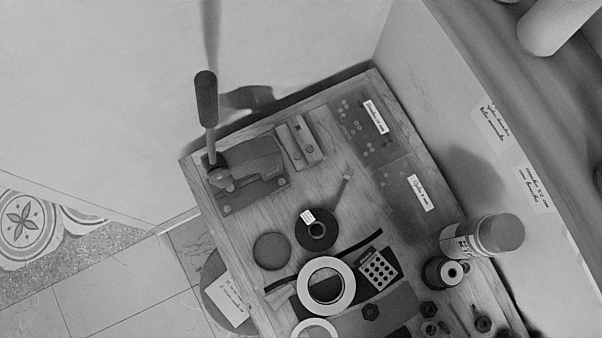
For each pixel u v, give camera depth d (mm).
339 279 866
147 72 630
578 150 378
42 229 1634
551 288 712
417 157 938
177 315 1556
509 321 840
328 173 926
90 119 664
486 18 416
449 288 861
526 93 393
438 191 917
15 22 402
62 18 437
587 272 587
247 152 702
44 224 1640
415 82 884
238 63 748
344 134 919
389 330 838
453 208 907
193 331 1541
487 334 834
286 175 906
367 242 886
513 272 834
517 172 673
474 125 742
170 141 913
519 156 651
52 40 459
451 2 420
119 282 1584
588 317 628
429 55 776
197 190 913
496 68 400
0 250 1606
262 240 884
